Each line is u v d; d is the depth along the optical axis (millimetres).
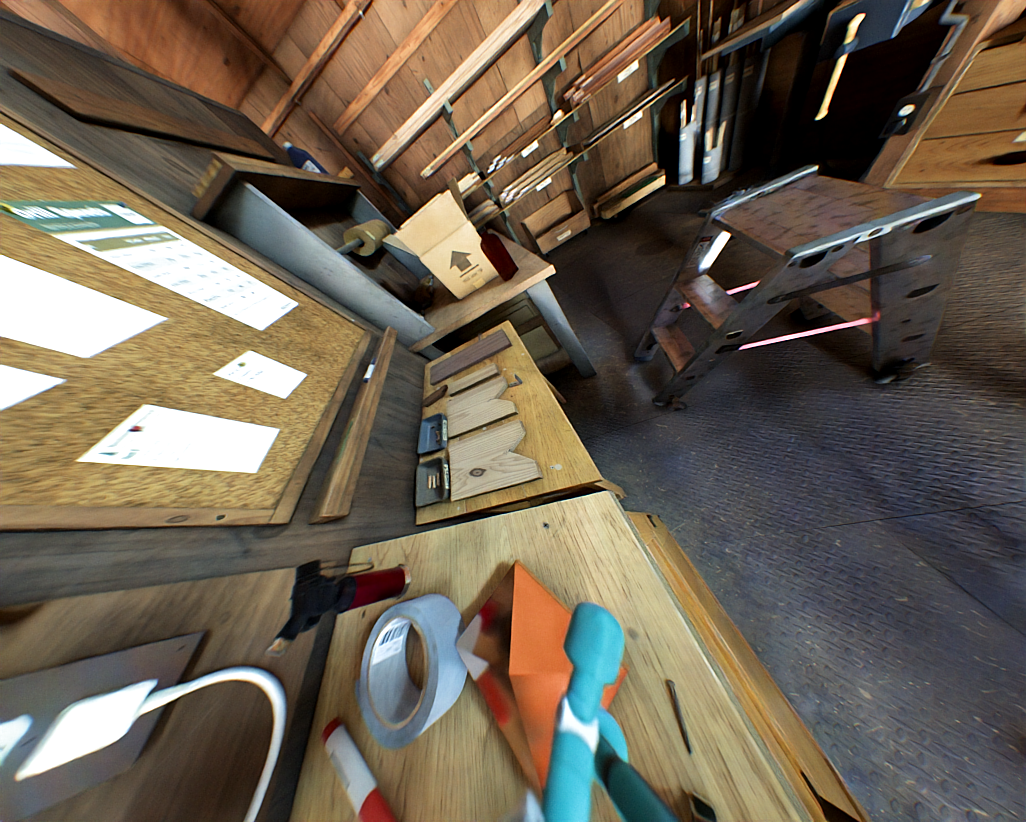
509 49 1811
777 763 155
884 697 509
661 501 903
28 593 204
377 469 548
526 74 1919
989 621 502
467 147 1981
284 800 238
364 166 2220
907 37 1079
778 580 665
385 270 1362
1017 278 781
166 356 361
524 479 449
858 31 801
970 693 472
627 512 409
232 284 521
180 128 677
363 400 535
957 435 659
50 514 223
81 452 257
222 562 295
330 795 228
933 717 476
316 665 306
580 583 228
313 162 1077
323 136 2032
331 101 1888
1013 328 722
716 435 940
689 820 133
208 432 347
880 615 564
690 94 1924
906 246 431
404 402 776
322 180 895
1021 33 666
